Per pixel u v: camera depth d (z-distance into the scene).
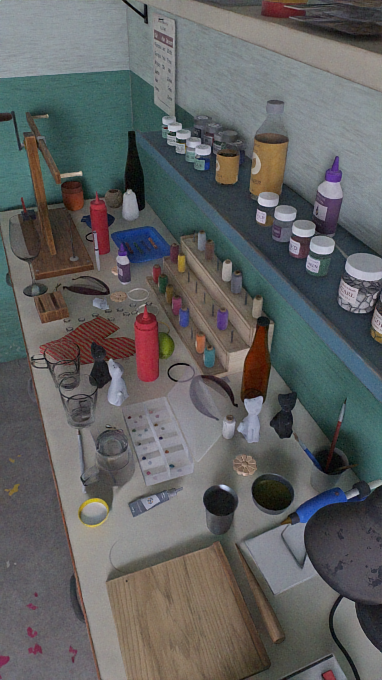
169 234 1.750
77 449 1.023
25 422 2.059
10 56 1.625
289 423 1.031
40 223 1.626
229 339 1.198
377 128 0.729
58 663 1.385
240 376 1.201
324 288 0.708
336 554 0.538
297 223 0.749
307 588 0.815
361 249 0.798
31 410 2.111
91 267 1.549
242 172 1.041
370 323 0.646
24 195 1.913
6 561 1.606
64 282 1.501
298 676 0.688
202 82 1.248
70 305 1.411
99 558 0.847
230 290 1.257
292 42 0.567
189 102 1.353
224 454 1.021
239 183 0.996
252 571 0.835
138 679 0.700
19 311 1.384
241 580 0.823
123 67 1.773
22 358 2.363
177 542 0.872
